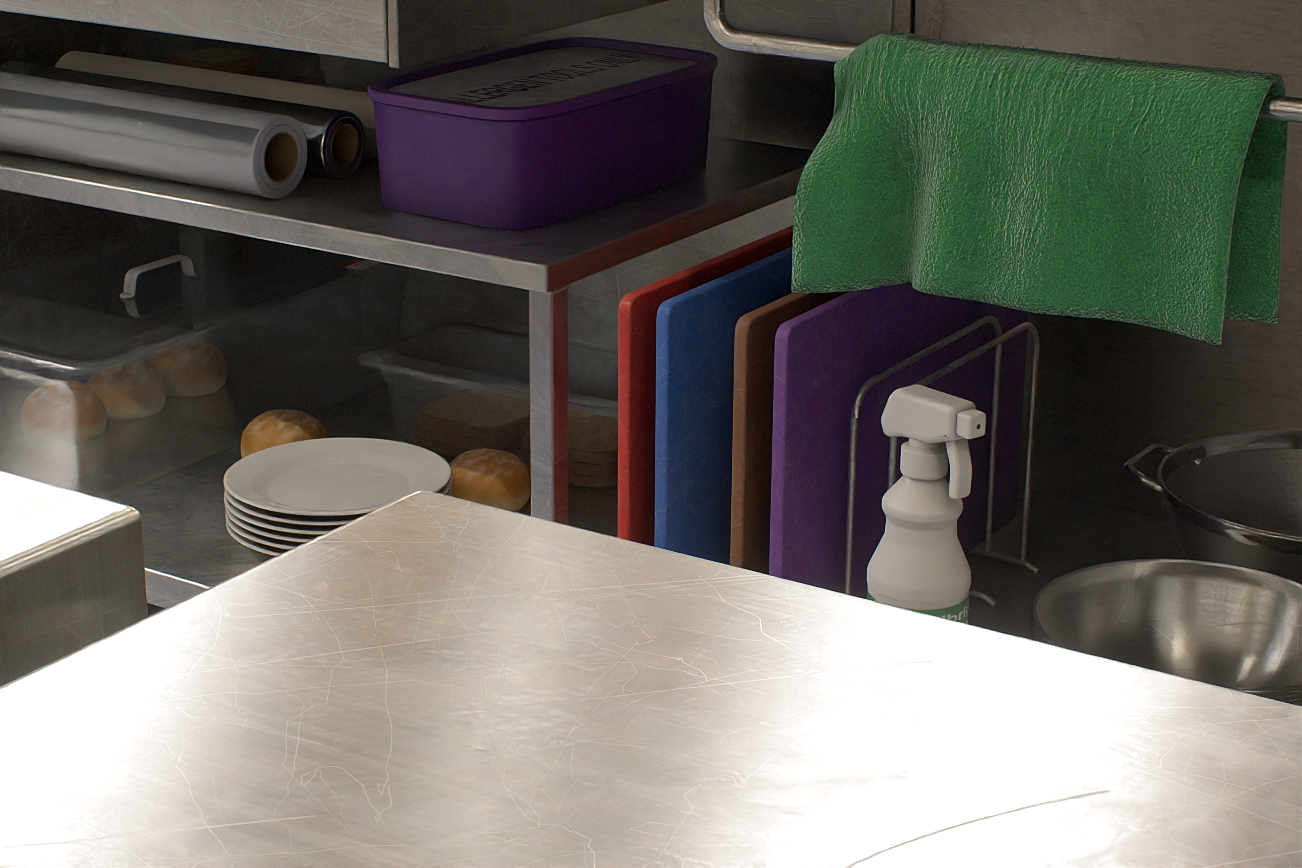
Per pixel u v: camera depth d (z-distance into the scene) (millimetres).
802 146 2528
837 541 2032
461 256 2110
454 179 2178
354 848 396
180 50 2876
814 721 441
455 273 2119
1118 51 2313
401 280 2871
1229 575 1976
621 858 394
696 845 398
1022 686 456
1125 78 1606
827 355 1954
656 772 422
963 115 1657
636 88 2241
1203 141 1575
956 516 1828
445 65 2313
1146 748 432
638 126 2262
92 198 2336
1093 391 2425
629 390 1990
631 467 2014
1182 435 2386
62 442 2558
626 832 402
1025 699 451
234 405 2682
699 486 2041
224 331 2941
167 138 2284
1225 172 1571
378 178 2352
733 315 2036
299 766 423
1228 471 2213
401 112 2188
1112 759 428
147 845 396
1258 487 2222
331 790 415
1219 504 2206
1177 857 395
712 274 2066
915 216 1723
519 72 2320
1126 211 1621
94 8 2085
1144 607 1985
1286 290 2288
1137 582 1985
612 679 457
